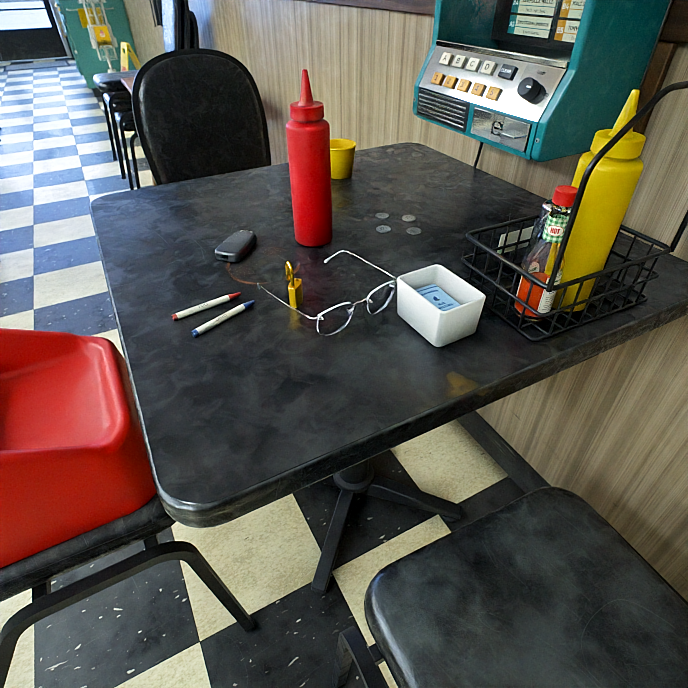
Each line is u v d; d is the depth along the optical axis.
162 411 0.451
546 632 0.550
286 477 0.396
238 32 2.066
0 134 3.929
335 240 0.730
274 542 1.115
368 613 0.578
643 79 0.649
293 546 1.107
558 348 0.519
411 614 0.564
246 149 1.384
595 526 0.650
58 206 2.717
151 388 0.476
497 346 0.523
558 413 1.017
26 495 0.578
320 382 0.481
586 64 0.585
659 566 0.900
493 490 1.219
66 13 4.549
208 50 1.255
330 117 1.540
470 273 0.593
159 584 1.041
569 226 0.436
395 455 1.310
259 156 1.413
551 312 0.507
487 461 1.291
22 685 0.897
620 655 0.530
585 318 0.563
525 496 0.697
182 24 2.321
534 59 0.628
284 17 1.618
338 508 1.109
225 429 0.433
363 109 1.346
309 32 1.492
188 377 0.488
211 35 2.435
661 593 0.580
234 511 0.388
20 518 0.589
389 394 0.466
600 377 0.889
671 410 0.780
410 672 0.520
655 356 0.776
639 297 0.575
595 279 0.532
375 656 0.573
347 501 1.120
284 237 0.740
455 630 0.550
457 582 0.593
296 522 1.154
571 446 1.013
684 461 0.787
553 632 0.550
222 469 0.398
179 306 0.591
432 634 0.547
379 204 0.839
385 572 0.608
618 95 0.643
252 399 0.463
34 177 3.103
